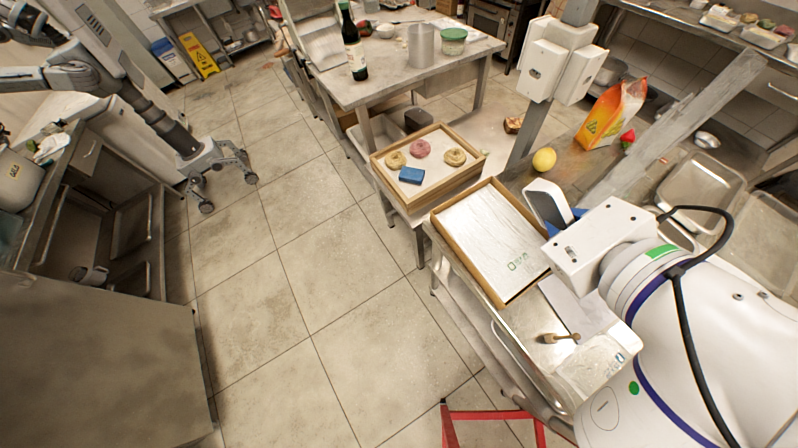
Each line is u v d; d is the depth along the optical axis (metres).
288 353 1.212
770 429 0.102
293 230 1.608
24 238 0.681
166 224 1.735
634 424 0.172
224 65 3.076
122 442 0.606
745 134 1.473
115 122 1.324
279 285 1.414
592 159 0.649
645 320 0.184
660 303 0.174
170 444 0.728
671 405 0.151
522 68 0.496
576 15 0.390
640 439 0.165
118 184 1.574
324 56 0.972
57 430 0.489
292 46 1.133
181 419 0.819
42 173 0.865
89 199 1.534
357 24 1.057
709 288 0.153
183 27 2.812
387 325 1.260
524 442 0.944
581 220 0.298
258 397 1.106
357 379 1.133
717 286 0.151
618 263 0.220
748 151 1.392
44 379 0.520
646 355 0.185
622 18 1.735
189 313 1.175
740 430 0.119
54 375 0.545
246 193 1.821
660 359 0.169
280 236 1.591
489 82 2.343
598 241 0.262
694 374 0.124
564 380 0.394
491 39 0.996
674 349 0.159
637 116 1.633
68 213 1.338
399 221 1.580
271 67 2.972
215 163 1.554
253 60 3.182
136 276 1.247
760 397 0.109
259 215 1.697
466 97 2.226
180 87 3.037
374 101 0.886
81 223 1.397
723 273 0.159
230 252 1.557
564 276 0.283
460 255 0.510
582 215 0.318
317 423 1.040
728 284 0.148
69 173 0.996
